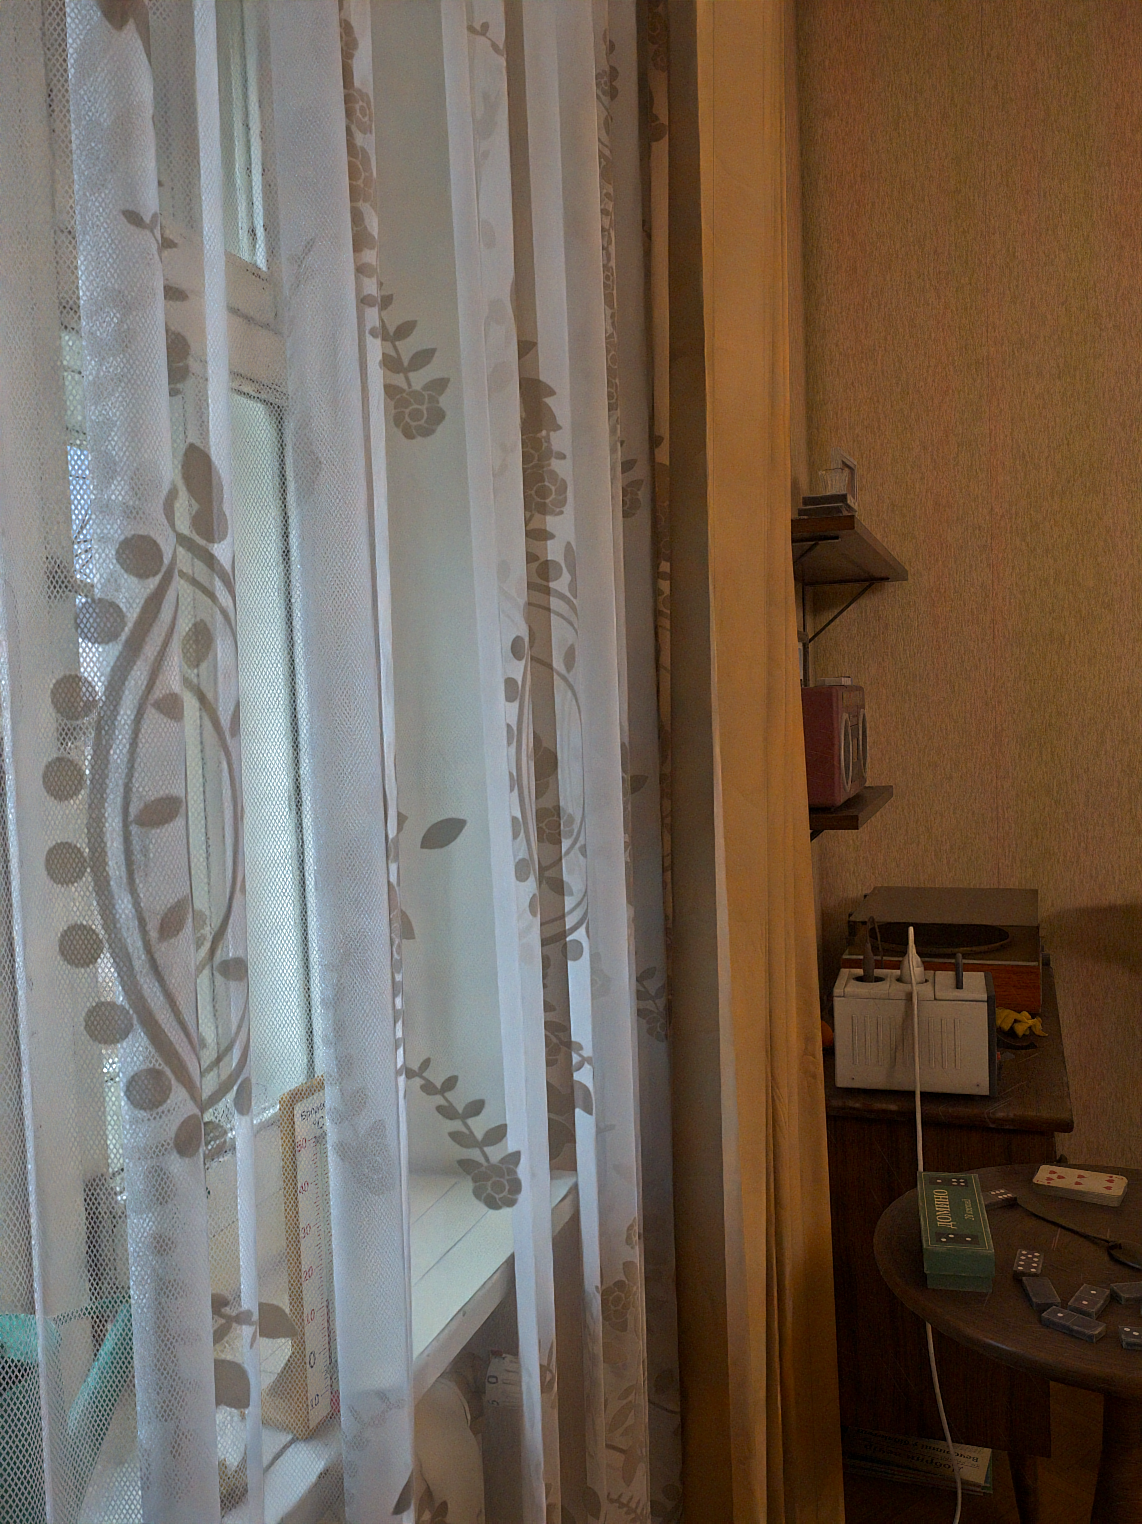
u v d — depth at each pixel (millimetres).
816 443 2598
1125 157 2371
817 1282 1351
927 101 2484
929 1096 1715
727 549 1091
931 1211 1224
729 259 1086
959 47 2458
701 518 1118
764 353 1110
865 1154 1715
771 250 1166
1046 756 2484
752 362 1096
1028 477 2464
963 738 2535
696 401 1115
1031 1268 1164
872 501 2567
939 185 2486
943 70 2471
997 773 2517
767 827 1216
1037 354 2445
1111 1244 1205
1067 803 2476
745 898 1104
